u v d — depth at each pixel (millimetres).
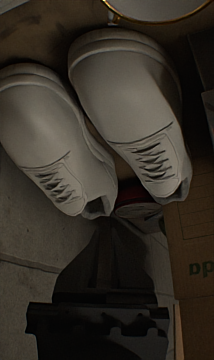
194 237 517
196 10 219
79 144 389
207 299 468
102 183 469
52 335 163
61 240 511
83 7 276
